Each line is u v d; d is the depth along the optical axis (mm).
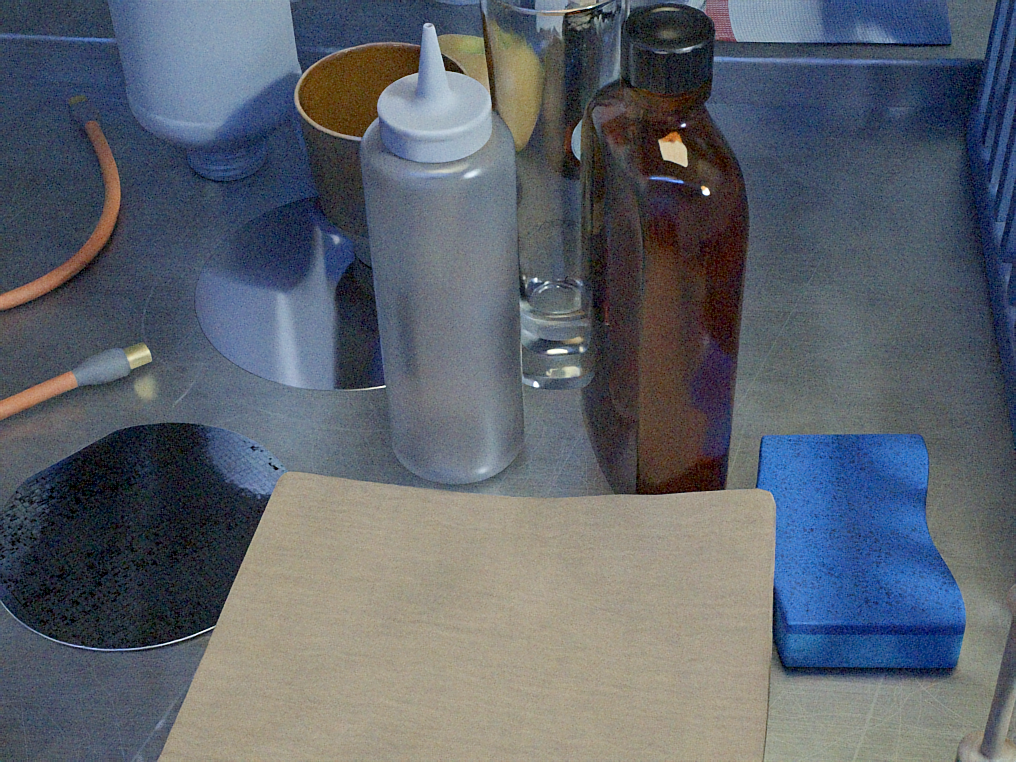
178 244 853
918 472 687
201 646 669
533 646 657
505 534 695
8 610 683
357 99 826
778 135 905
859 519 669
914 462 691
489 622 666
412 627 665
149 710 648
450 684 645
